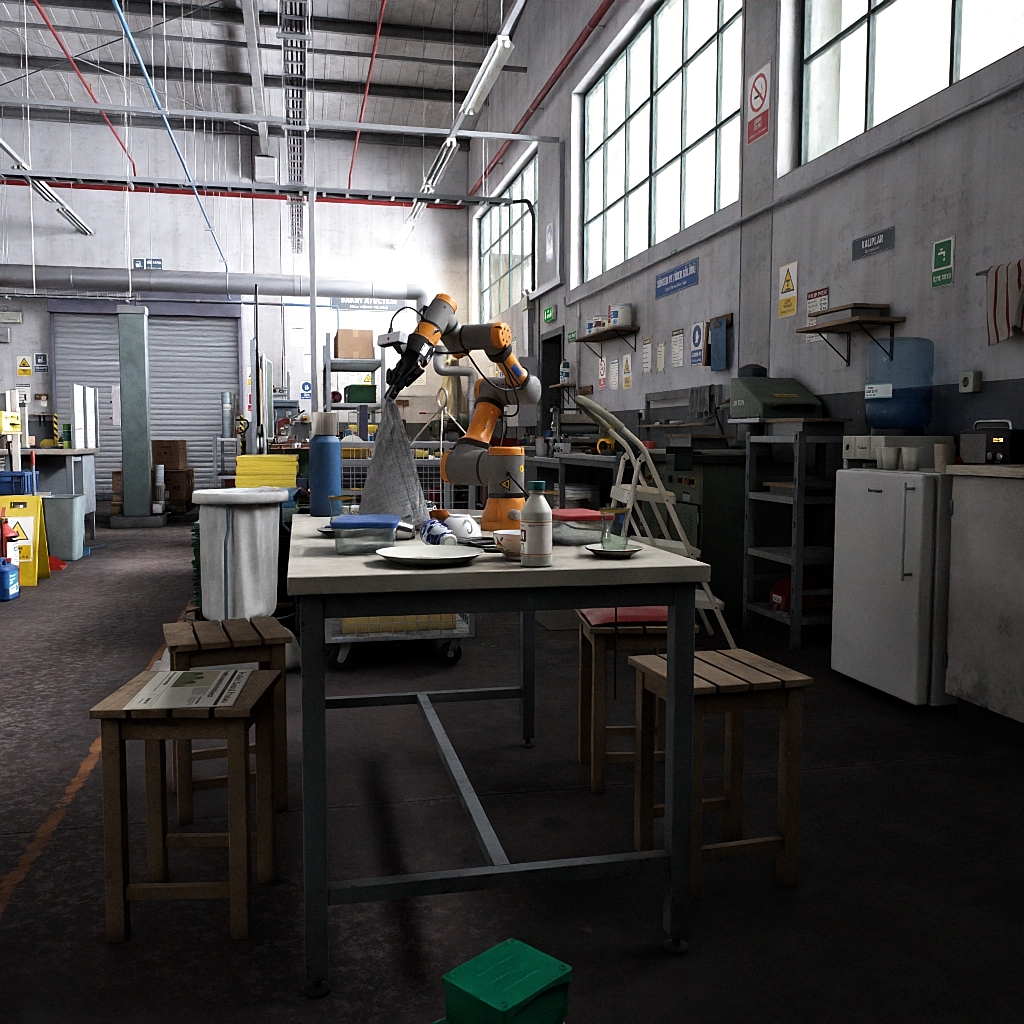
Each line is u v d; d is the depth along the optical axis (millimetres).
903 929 1891
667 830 1800
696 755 1984
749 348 5860
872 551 3557
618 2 8134
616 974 1730
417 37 11820
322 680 1617
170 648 2335
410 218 12752
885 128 4480
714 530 4973
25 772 2761
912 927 1899
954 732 3159
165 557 7670
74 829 2362
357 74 12975
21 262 13998
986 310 3839
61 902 1992
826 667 4049
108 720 1802
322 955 1651
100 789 2630
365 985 1693
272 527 4468
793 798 2059
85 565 7184
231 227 14597
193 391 14612
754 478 4784
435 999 1652
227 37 11958
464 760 2873
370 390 8272
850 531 3698
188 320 14542
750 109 5799
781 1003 1643
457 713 3361
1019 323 3481
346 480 4943
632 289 7891
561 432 7910
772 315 5570
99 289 12944
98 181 10021
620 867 1767
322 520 2631
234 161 14538
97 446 8952
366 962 1767
